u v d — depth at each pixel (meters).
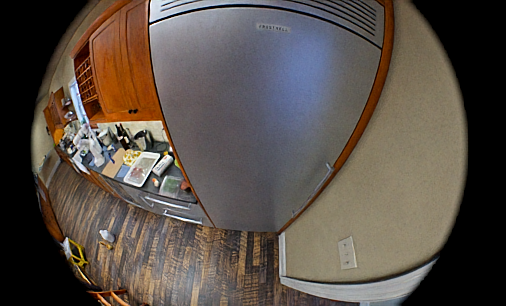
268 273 1.084
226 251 1.282
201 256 1.190
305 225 0.879
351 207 0.454
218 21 0.239
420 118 0.152
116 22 0.260
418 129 0.164
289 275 0.870
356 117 0.396
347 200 0.493
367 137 0.412
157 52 0.281
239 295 0.851
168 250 1.156
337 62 0.286
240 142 0.508
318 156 0.537
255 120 0.442
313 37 0.252
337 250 0.444
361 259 0.274
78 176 1.440
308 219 0.854
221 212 1.014
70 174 1.331
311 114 0.411
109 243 0.865
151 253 1.051
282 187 0.705
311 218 0.813
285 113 0.417
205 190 0.776
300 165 0.580
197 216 1.170
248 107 0.411
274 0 0.194
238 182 0.689
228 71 0.337
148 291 0.597
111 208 1.318
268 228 1.297
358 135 0.447
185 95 0.386
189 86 0.366
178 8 0.197
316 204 0.787
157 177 0.984
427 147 0.130
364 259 0.259
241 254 1.267
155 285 0.716
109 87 0.575
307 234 0.810
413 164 0.183
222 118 0.442
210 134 0.489
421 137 0.154
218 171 0.636
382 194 0.297
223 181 0.692
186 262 1.093
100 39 0.285
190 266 1.063
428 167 0.121
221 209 0.966
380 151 0.337
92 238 0.723
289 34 0.257
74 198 0.992
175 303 0.601
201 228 1.475
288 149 0.519
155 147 1.266
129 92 0.630
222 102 0.403
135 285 0.576
